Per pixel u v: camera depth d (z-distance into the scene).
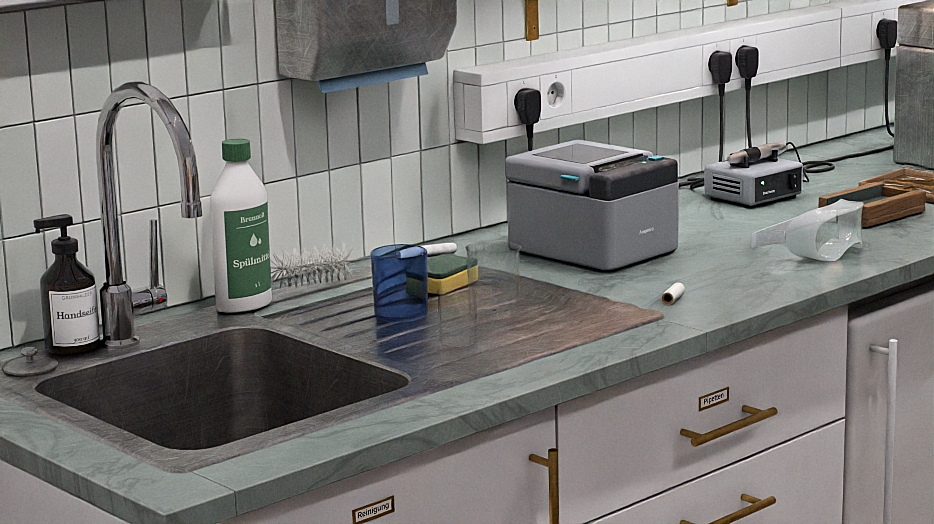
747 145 3.505
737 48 3.334
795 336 2.714
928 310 2.943
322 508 2.164
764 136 3.534
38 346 2.541
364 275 2.826
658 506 2.573
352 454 2.140
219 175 2.713
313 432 2.200
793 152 3.578
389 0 2.721
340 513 2.184
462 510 2.318
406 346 2.511
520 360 2.420
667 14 3.296
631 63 3.158
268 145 2.762
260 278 2.662
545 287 2.741
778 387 2.708
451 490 2.299
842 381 2.812
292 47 2.703
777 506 2.758
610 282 2.765
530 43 3.085
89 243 2.586
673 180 2.875
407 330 2.572
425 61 2.833
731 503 2.682
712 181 3.210
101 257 2.603
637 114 3.286
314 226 2.846
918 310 2.924
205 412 2.586
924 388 2.975
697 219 3.107
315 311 2.678
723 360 2.612
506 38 3.044
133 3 2.566
